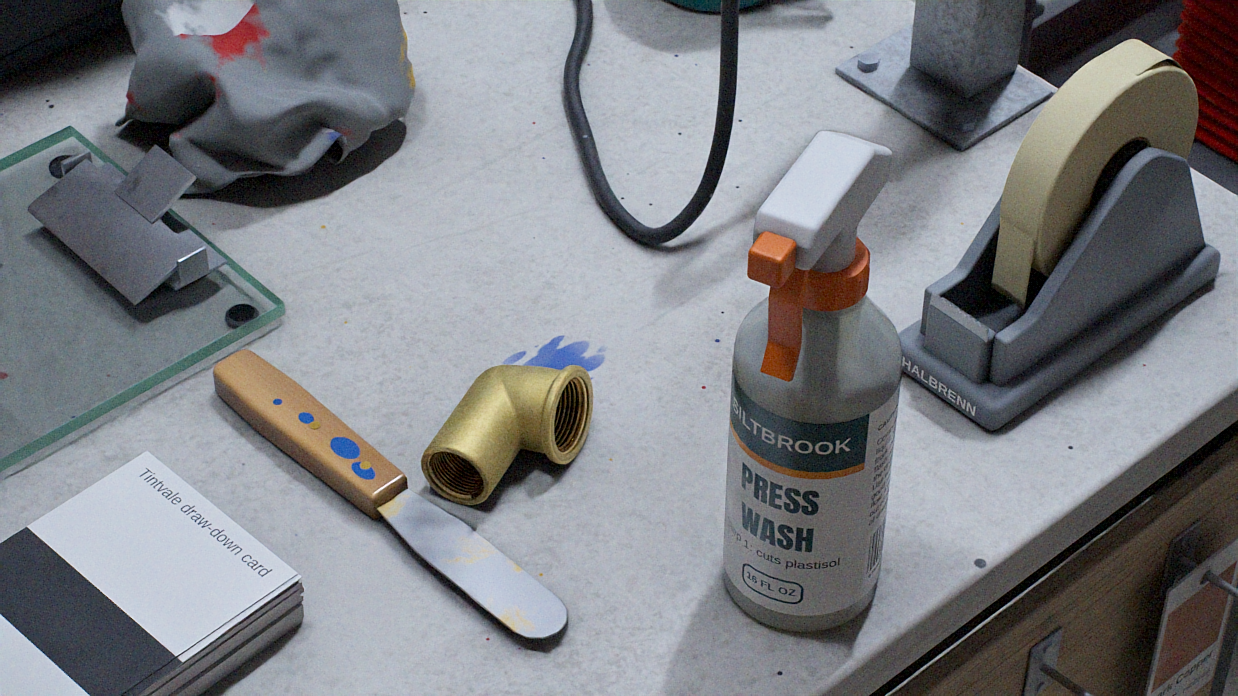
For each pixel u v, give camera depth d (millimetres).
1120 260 1183
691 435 1168
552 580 1104
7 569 1067
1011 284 1175
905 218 1280
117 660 1032
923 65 1357
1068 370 1186
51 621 1047
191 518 1089
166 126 1330
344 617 1088
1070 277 1157
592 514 1132
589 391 1158
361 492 1122
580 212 1282
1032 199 1139
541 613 1078
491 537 1122
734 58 1214
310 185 1296
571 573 1107
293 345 1210
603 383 1193
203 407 1179
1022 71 1369
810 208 929
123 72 1363
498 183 1298
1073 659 1246
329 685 1061
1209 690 1405
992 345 1157
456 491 1136
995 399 1161
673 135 1327
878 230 1273
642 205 1286
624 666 1069
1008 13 1327
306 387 1189
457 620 1087
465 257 1257
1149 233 1189
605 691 1059
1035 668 1213
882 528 1066
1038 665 1214
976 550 1118
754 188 1296
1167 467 1188
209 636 1043
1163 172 1166
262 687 1060
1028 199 1140
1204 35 2342
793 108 1344
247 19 1291
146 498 1097
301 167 1275
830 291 973
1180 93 1167
